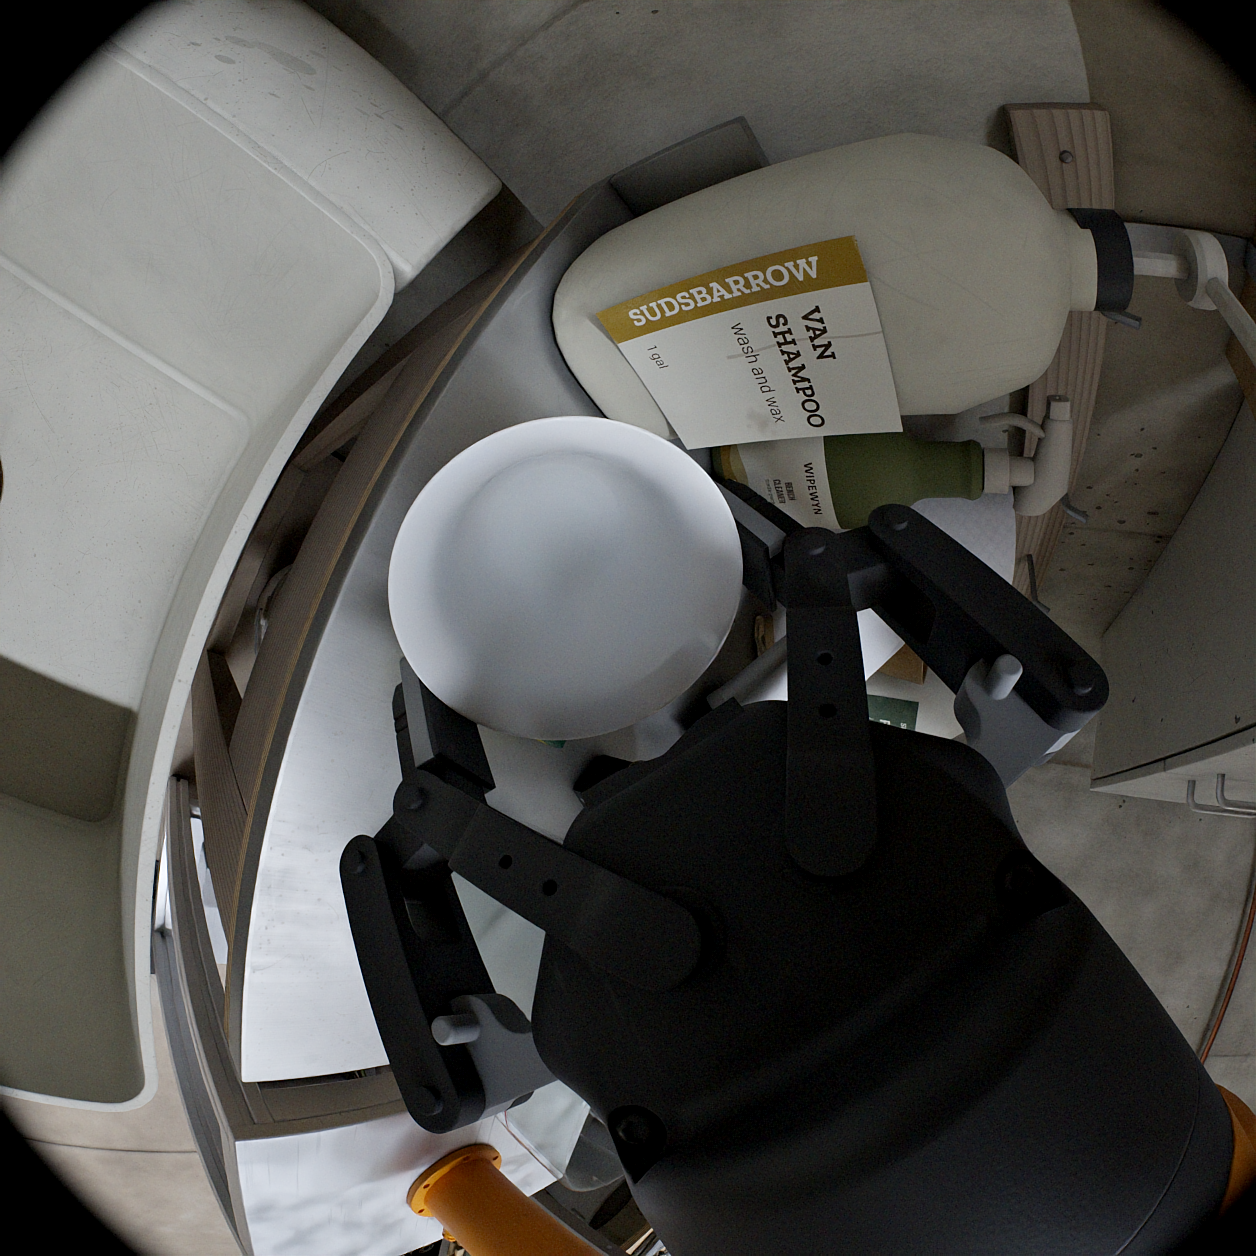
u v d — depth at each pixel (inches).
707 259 6.28
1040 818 30.84
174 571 11.79
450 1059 2.09
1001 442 14.60
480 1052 2.26
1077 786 29.88
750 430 9.00
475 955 3.21
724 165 8.03
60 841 7.07
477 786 3.94
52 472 7.18
